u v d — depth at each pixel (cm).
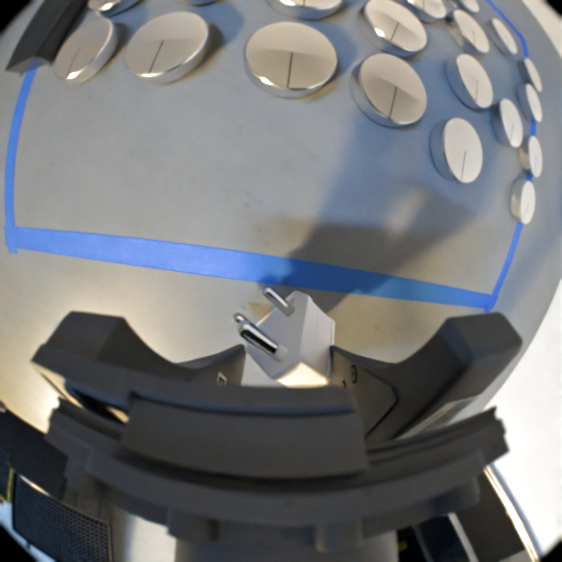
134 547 38.8
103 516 39.8
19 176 7.5
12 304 11.0
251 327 10.5
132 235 12.0
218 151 11.1
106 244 11.8
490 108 11.0
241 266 14.1
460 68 8.4
